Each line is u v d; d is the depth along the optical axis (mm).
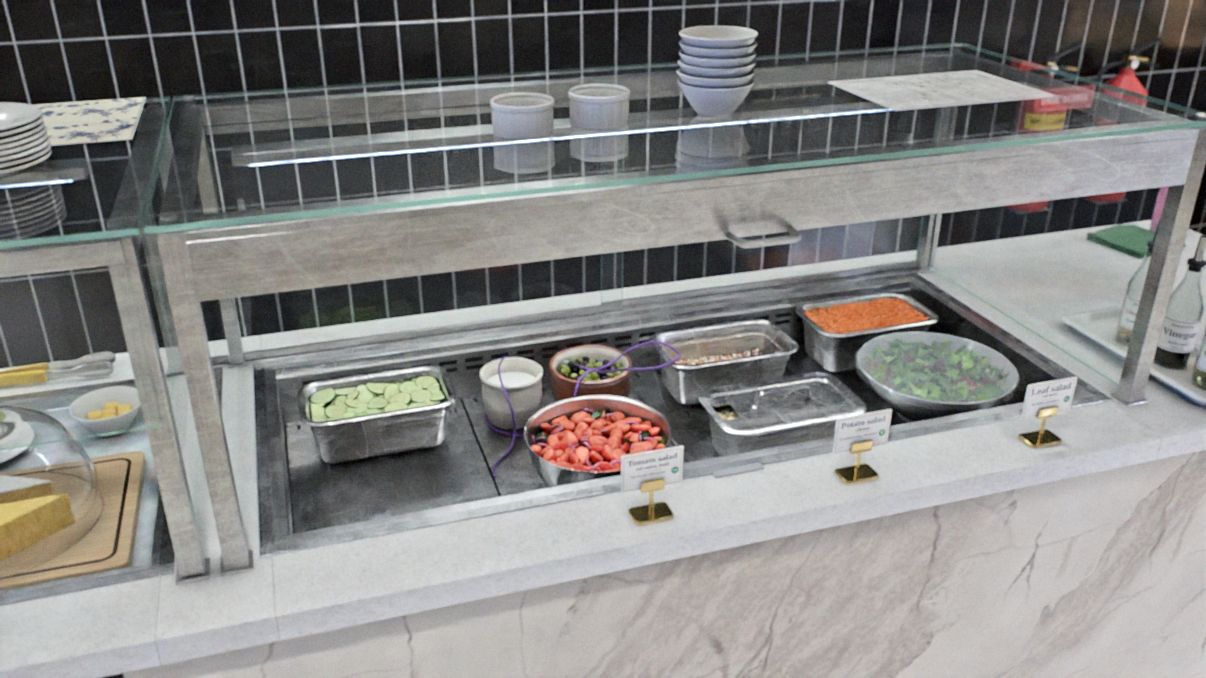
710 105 1514
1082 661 1867
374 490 1705
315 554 1386
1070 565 1738
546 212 1271
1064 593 1766
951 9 3238
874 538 1568
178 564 1325
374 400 1806
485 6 2807
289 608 1289
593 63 2966
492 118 1458
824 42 3155
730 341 2051
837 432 1500
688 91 1515
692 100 1525
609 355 1969
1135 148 1507
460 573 1349
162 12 2578
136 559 1412
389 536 1420
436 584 1331
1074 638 1830
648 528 1434
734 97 1505
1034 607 1758
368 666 1381
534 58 2908
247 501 1496
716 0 2997
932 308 2147
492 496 1688
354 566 1363
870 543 1570
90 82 2596
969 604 1702
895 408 1861
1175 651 1943
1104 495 1687
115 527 1448
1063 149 1468
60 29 2527
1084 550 1733
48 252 1104
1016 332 1988
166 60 2627
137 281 1158
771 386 1814
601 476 1580
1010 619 1752
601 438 1700
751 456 1594
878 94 1672
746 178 1335
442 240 1246
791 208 1374
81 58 2567
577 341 2014
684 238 1345
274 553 1384
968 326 2039
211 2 2601
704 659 1569
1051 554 1711
